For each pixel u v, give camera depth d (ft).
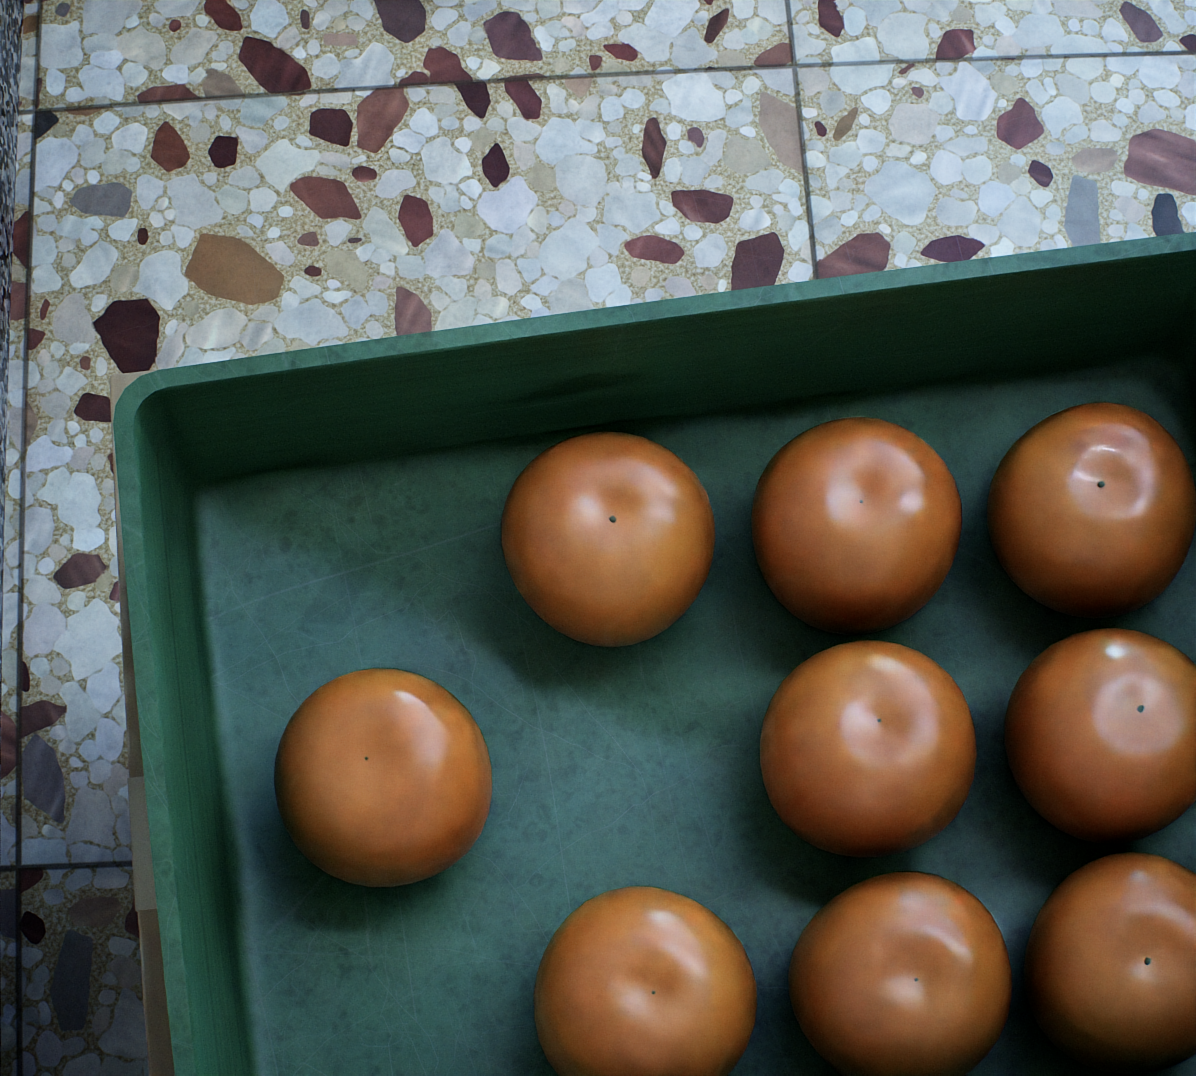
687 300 2.566
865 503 2.554
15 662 4.104
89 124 4.436
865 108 4.431
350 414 2.673
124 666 2.747
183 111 4.442
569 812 2.677
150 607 2.464
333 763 2.467
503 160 4.402
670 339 2.607
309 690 2.724
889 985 2.386
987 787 2.681
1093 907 2.426
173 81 4.463
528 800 2.681
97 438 4.235
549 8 4.505
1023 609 2.747
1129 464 2.568
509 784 2.687
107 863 3.991
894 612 2.598
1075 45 4.473
